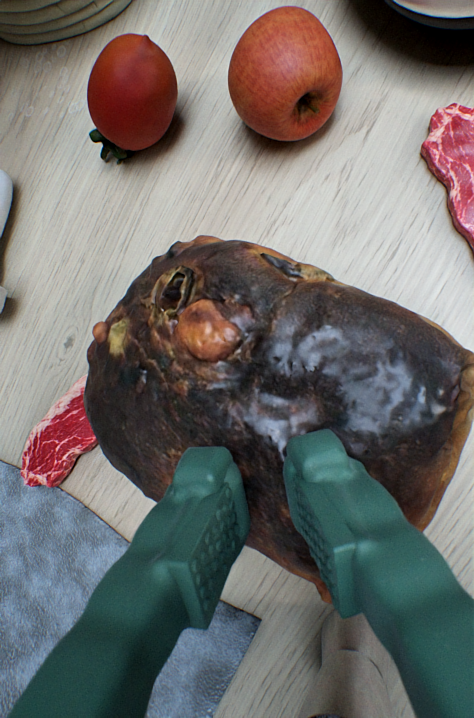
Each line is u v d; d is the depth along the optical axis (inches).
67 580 10.41
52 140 12.44
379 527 3.40
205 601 3.52
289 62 7.29
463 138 7.90
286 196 9.52
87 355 7.42
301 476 4.14
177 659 9.12
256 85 7.67
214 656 8.82
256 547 5.87
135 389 6.15
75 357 11.21
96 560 10.12
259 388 5.43
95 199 11.53
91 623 2.95
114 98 8.73
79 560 10.30
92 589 10.10
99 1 11.62
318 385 5.18
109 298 11.01
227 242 6.46
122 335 6.83
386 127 8.86
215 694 8.73
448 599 2.61
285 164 9.61
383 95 8.94
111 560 9.97
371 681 6.13
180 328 5.85
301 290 5.63
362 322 5.19
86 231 11.53
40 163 12.51
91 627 2.91
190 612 3.48
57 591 10.51
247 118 8.42
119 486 10.32
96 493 10.54
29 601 10.82
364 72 9.15
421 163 8.52
